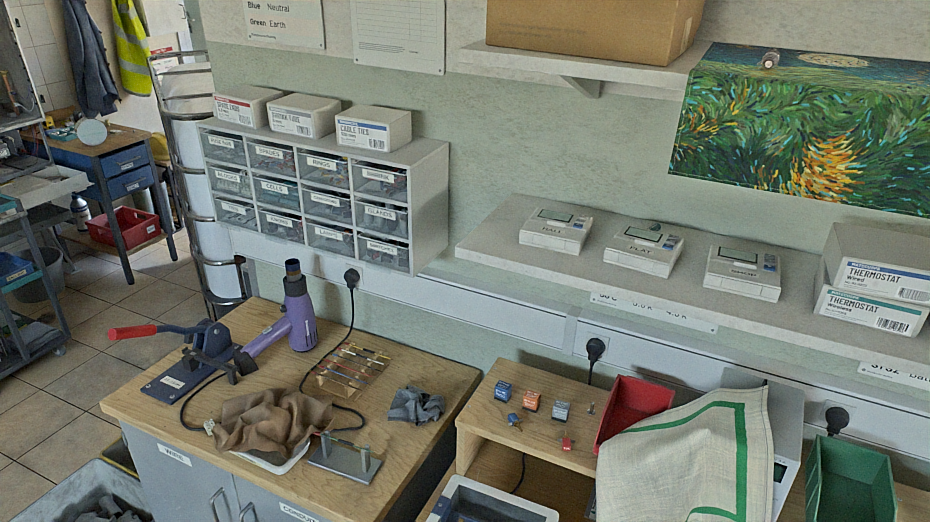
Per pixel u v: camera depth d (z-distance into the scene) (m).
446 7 1.117
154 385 1.399
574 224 1.034
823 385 1.084
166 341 3.004
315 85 1.327
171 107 2.853
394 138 1.165
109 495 1.888
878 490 1.008
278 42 1.310
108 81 3.478
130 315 3.188
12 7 3.104
